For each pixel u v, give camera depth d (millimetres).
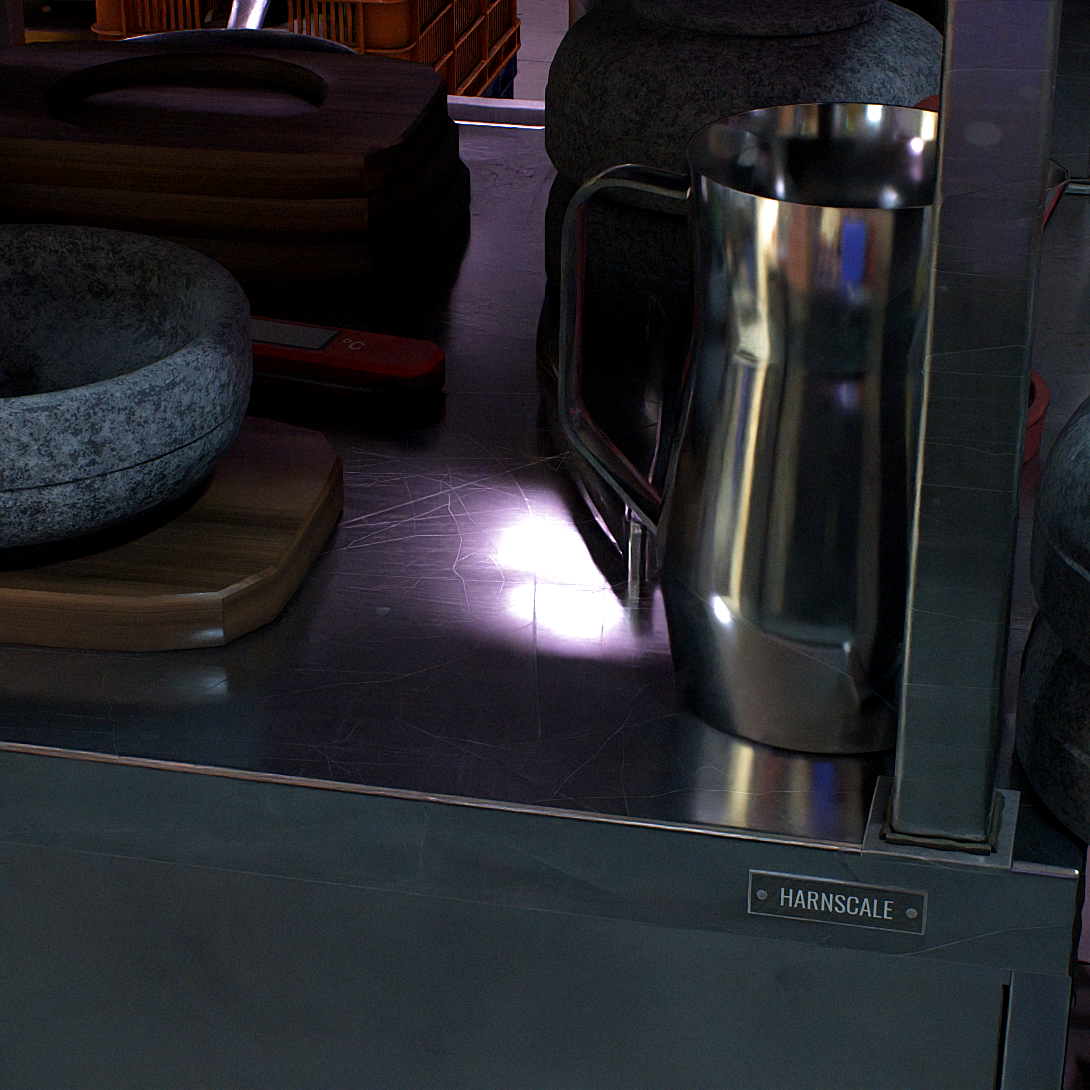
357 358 1161
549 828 880
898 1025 944
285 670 958
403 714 931
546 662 963
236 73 1398
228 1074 1019
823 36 1199
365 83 1351
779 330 847
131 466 958
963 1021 938
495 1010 979
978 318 774
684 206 1190
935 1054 946
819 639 879
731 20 1188
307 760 904
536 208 1384
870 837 855
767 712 902
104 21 3260
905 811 849
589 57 1215
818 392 851
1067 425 872
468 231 1354
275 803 899
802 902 869
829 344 844
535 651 970
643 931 946
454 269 1307
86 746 912
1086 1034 2180
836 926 872
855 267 830
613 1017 969
